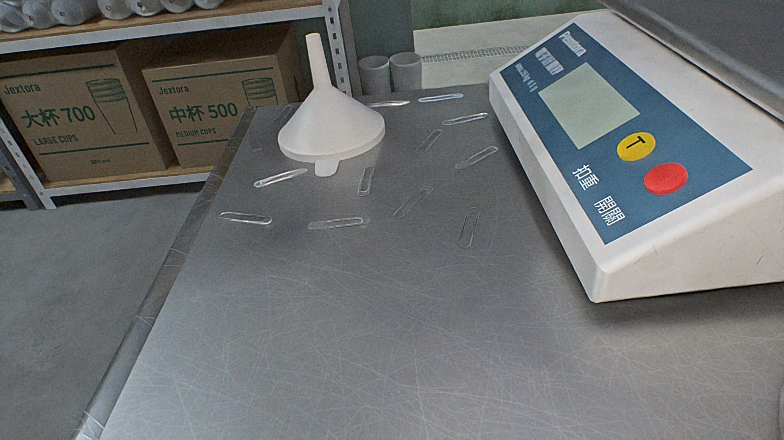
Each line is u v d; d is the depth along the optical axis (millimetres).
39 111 1841
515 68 482
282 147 499
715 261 272
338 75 1747
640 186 293
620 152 316
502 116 471
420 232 380
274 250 381
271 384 284
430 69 2854
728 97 313
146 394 287
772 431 234
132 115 1857
